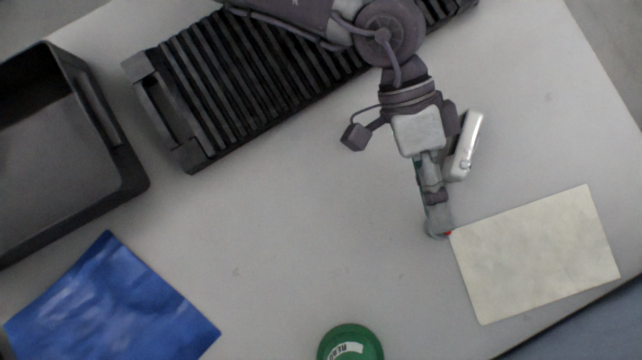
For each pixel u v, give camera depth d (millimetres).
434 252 665
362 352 606
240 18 660
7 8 1552
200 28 653
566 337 656
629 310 637
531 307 660
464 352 659
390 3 473
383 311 661
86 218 627
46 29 1550
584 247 665
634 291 676
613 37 1554
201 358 657
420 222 667
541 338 689
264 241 665
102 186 656
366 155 671
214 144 655
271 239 665
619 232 667
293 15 515
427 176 529
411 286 663
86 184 656
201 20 651
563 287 661
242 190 668
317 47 649
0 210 654
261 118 644
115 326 648
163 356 642
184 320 656
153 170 669
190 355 655
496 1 682
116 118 664
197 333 653
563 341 650
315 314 660
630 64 1550
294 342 659
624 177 671
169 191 668
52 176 656
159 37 678
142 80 642
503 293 661
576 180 670
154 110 639
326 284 662
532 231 666
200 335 653
